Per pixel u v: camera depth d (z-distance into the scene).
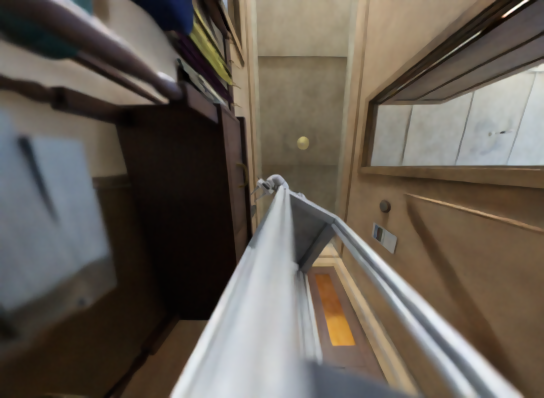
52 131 0.292
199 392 0.051
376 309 1.503
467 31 0.741
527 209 0.538
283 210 0.256
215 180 0.423
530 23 0.644
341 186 2.517
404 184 1.153
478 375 0.115
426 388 0.932
